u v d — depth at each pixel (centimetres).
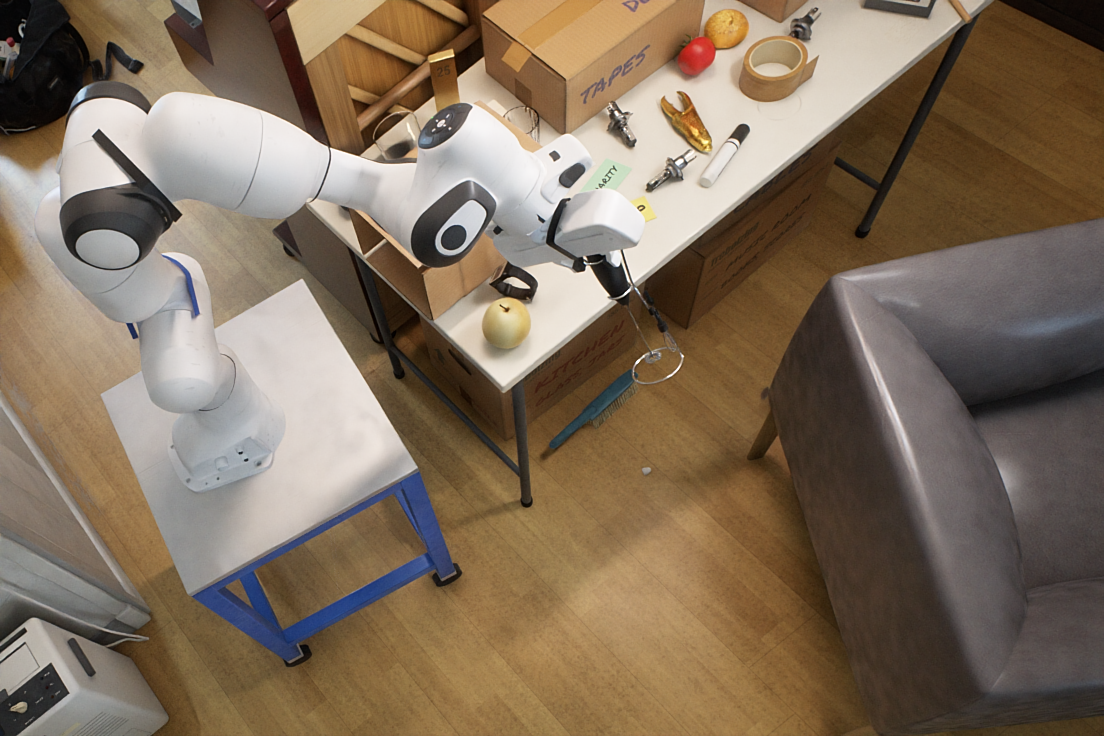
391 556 220.6
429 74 174.2
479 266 149.9
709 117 154.7
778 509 200.3
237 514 154.6
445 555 192.9
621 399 216.5
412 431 230.7
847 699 183.9
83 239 93.7
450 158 100.8
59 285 280.1
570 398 222.4
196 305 125.2
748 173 149.1
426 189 103.4
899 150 190.4
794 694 186.8
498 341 145.6
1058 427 145.9
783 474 202.6
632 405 217.5
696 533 203.2
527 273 147.1
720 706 189.7
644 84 160.5
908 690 135.7
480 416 227.1
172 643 228.2
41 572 186.8
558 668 201.1
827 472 152.1
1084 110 212.9
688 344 219.0
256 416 149.0
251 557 151.1
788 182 193.2
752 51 151.3
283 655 203.3
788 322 214.3
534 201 106.2
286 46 148.7
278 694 216.2
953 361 141.4
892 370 133.6
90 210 91.8
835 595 159.3
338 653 215.7
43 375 269.4
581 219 107.7
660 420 214.4
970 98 221.5
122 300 112.6
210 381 124.1
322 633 218.5
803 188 200.3
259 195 95.5
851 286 139.5
